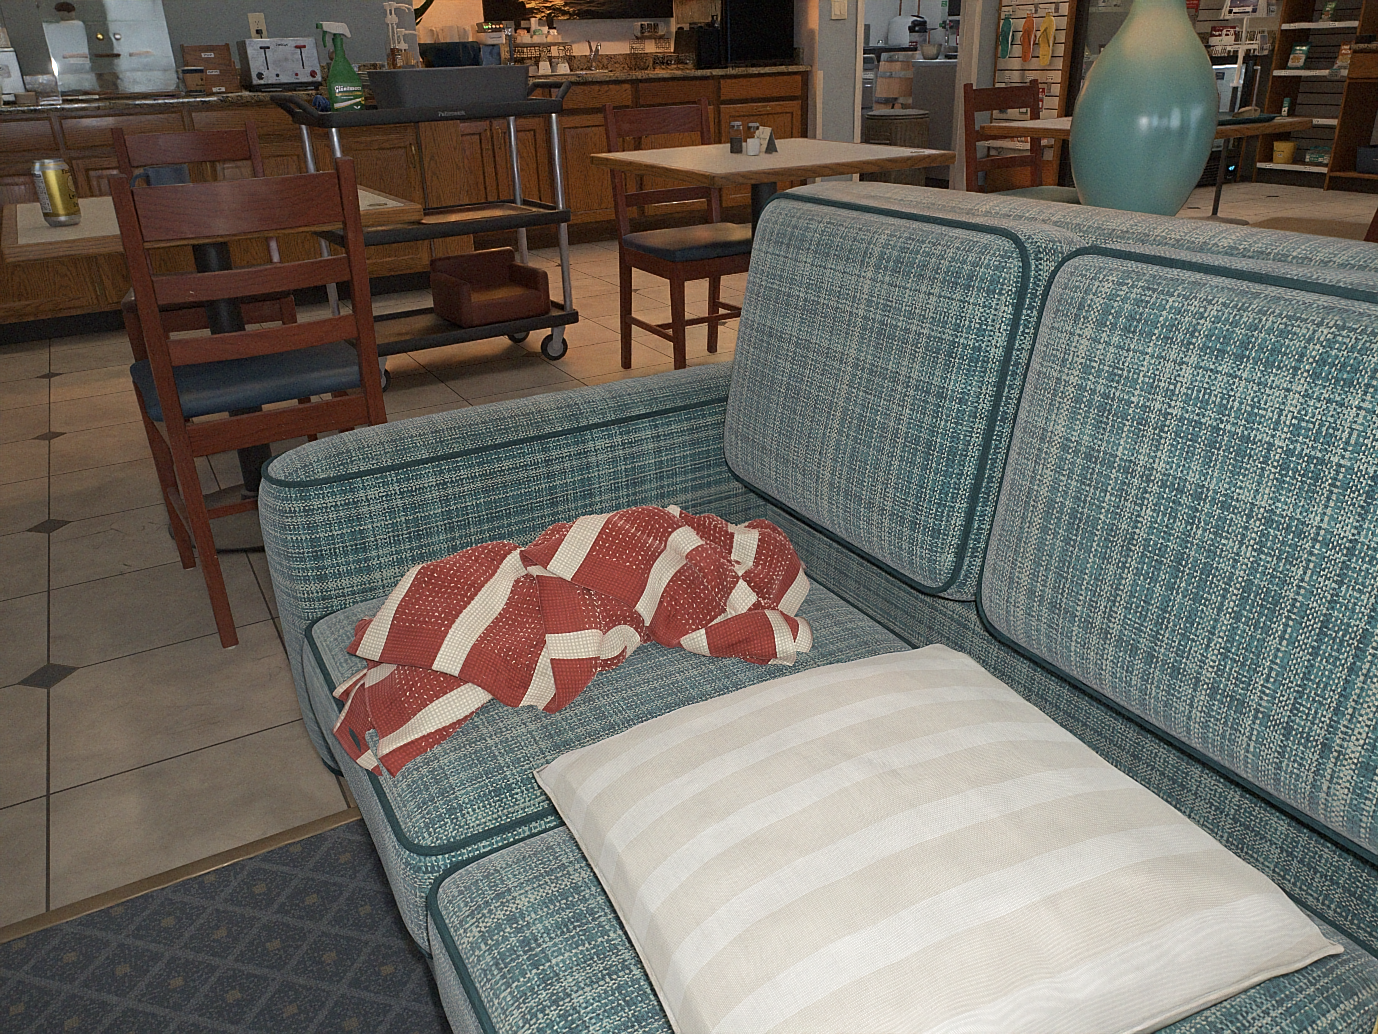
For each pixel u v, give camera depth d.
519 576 1.088
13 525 2.607
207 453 1.921
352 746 1.014
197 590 2.252
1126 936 0.608
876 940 0.595
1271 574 0.758
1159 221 1.009
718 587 1.100
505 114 3.399
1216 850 0.673
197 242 1.988
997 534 0.992
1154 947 0.608
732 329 4.183
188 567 2.336
